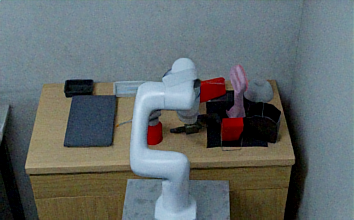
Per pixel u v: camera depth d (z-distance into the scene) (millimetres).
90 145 2133
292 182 2607
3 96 2426
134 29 2303
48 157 2096
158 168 1757
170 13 2278
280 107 2390
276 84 2550
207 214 1983
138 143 1763
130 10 2250
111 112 2262
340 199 1892
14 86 2402
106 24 2275
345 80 1808
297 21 2366
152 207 1990
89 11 2233
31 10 2203
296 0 2306
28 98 2447
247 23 2345
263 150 2195
